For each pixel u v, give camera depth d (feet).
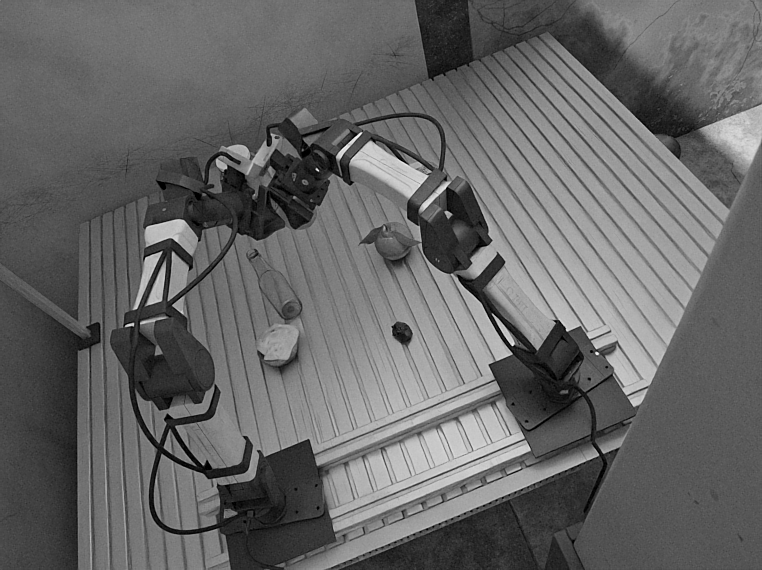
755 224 0.563
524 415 3.222
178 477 3.690
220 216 3.089
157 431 3.920
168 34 4.509
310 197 3.362
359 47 5.122
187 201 2.757
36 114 4.673
